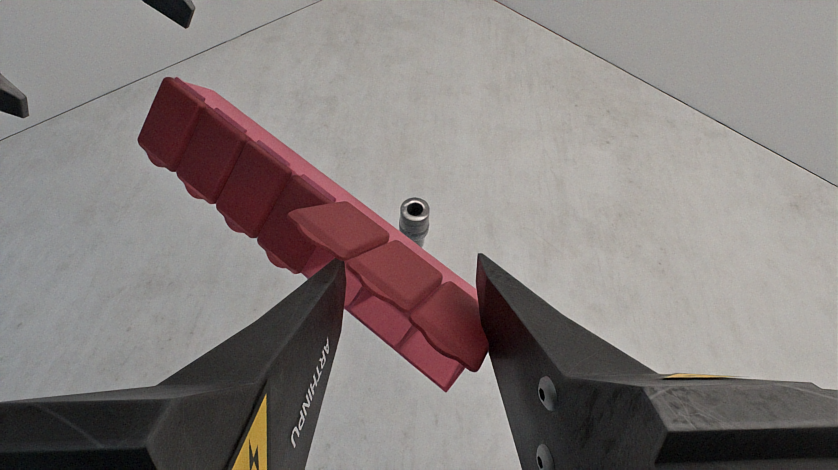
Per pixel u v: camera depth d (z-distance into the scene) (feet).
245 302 1.525
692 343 1.530
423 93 2.193
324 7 2.573
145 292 1.525
